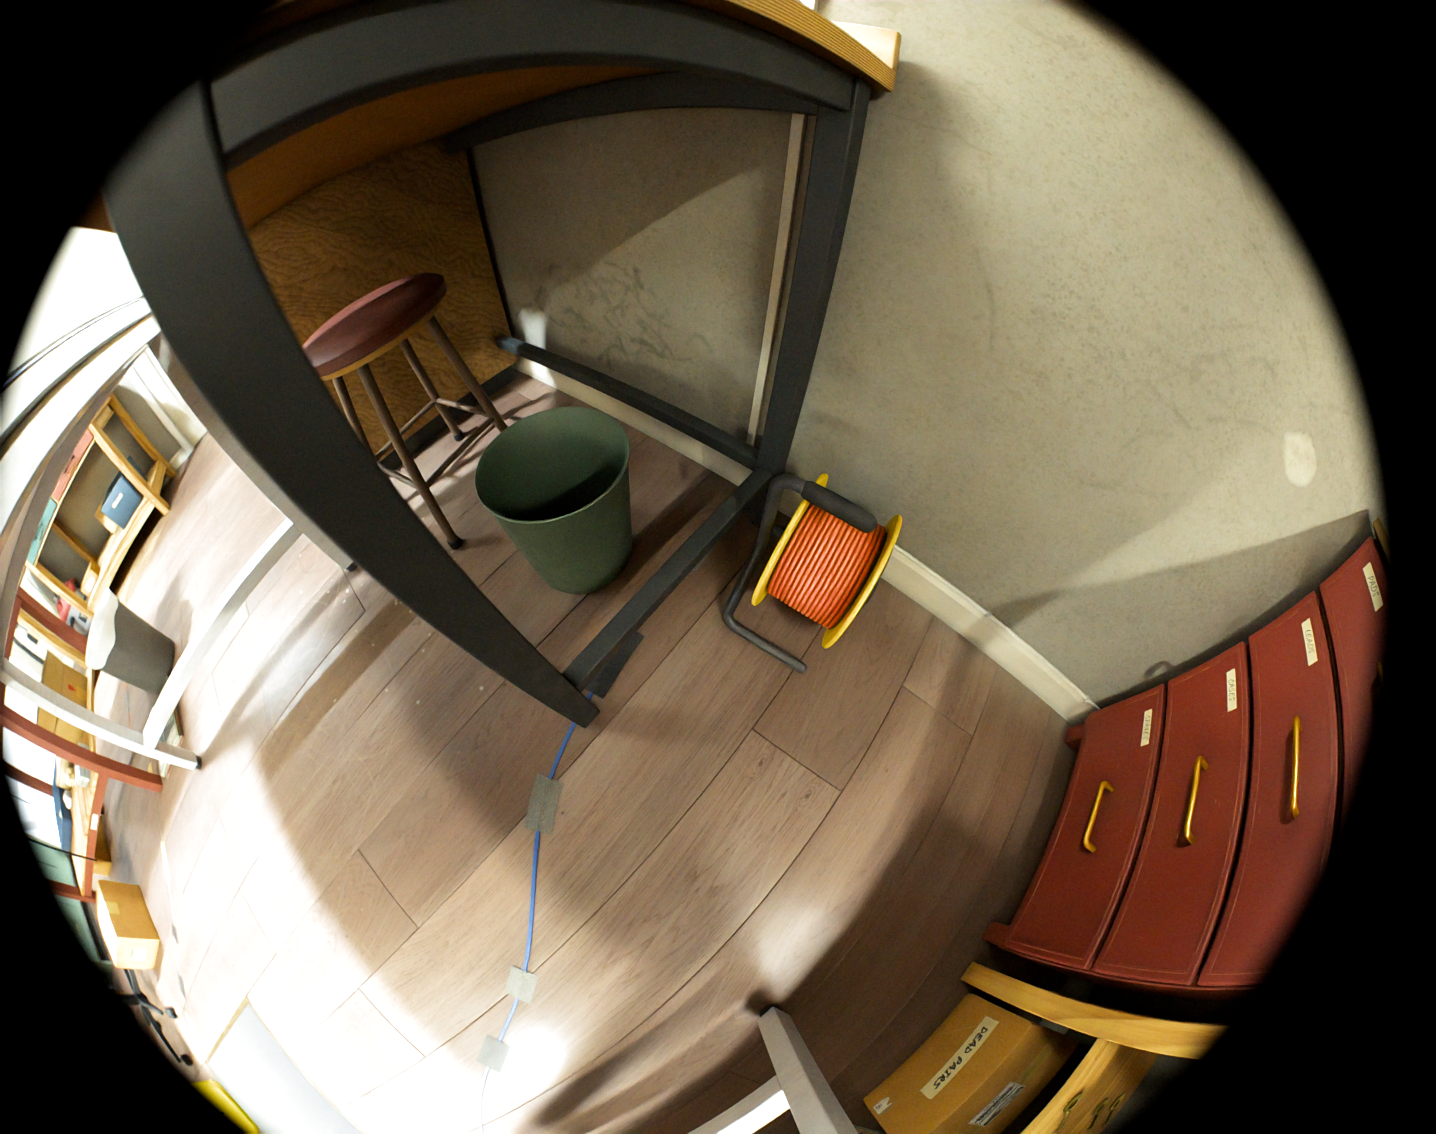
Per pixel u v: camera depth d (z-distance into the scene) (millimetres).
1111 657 452
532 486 719
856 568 519
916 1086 215
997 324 322
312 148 106
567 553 604
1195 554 246
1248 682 153
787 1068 233
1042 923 305
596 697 661
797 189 343
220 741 526
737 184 378
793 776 598
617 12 50
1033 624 565
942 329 378
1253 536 145
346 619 713
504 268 787
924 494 580
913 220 294
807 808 572
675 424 756
